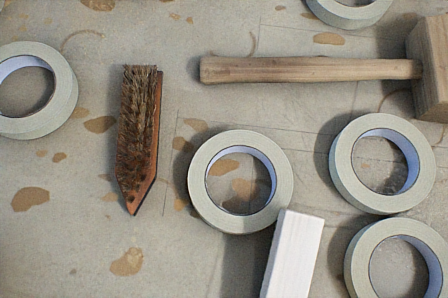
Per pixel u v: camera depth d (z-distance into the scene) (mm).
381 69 478
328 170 473
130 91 466
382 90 508
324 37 526
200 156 446
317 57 485
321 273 439
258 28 525
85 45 505
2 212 440
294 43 521
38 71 492
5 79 486
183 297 424
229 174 466
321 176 471
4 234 434
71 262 429
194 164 443
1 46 499
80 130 472
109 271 428
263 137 456
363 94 505
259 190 462
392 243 452
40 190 449
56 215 442
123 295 422
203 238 443
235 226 425
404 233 431
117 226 442
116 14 520
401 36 532
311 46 521
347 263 430
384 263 445
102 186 454
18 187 449
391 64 480
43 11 516
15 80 487
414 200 442
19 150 462
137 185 438
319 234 386
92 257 432
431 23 472
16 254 428
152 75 462
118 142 455
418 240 430
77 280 424
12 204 443
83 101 483
